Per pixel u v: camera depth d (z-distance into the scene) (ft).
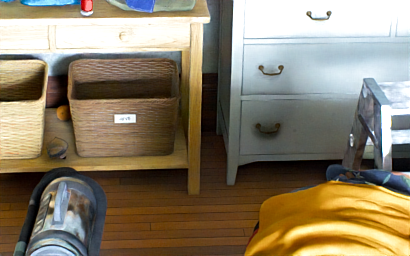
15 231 13.226
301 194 8.736
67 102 15.288
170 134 13.898
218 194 14.111
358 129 11.628
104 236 13.171
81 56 15.060
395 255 7.858
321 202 8.468
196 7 13.149
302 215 8.495
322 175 14.611
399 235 7.985
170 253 12.878
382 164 10.851
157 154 14.024
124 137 13.855
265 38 13.422
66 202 12.209
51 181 12.994
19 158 13.879
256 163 14.865
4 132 13.669
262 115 13.897
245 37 13.383
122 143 13.901
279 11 13.265
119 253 12.854
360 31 13.480
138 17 12.819
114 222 13.456
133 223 13.445
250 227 13.422
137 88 14.833
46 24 12.744
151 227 13.373
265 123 13.953
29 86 14.695
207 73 15.327
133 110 13.657
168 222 13.483
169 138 13.933
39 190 12.898
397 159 15.054
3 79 14.631
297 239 8.330
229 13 13.874
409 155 14.365
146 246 12.999
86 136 13.803
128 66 14.721
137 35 13.025
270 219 8.898
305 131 14.057
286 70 13.637
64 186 12.118
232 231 13.332
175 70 14.369
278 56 13.539
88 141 13.838
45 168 13.724
